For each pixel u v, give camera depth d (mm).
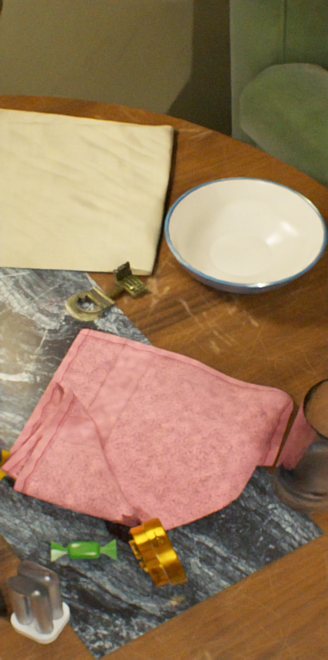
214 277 988
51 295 1029
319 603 875
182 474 909
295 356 1002
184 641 855
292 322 1023
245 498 921
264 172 1123
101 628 857
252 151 1139
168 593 874
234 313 1026
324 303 1036
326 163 1269
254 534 904
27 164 1114
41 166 1113
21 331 1006
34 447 928
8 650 847
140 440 926
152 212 1078
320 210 1098
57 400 962
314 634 861
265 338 1012
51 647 849
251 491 925
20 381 977
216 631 860
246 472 912
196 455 912
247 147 1141
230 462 910
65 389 926
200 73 1615
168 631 859
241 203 1072
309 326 1021
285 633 861
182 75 1596
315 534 905
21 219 1075
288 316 1026
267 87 1313
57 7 1344
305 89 1299
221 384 974
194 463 909
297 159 1298
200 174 1119
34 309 1020
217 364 995
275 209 1067
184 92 1633
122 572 883
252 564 889
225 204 1070
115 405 954
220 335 1012
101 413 949
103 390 966
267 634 860
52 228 1069
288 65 1331
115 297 1032
